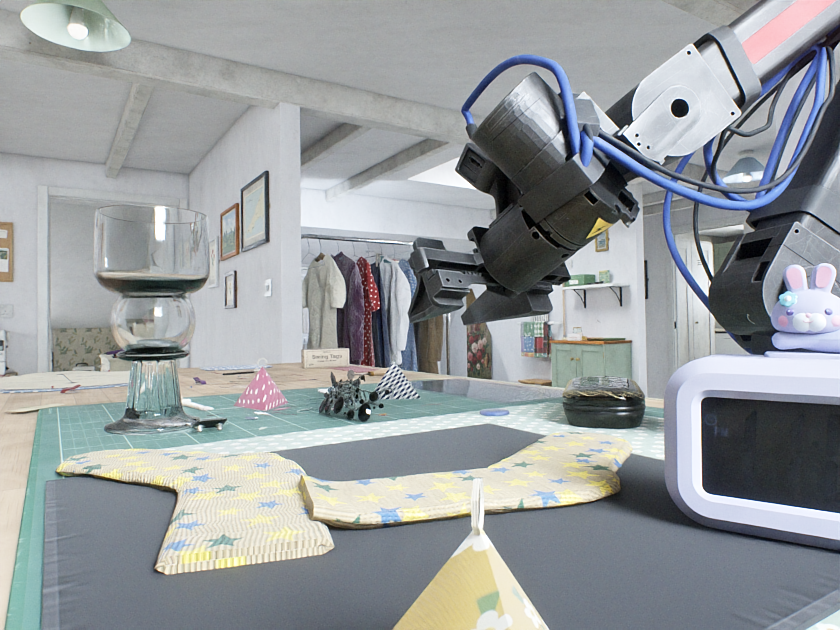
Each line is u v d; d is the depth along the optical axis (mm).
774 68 411
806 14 416
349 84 2987
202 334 4255
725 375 258
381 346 3192
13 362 4032
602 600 201
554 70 384
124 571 232
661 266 6527
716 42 406
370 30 2444
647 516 288
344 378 1142
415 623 132
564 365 5368
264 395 705
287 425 586
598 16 2360
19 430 600
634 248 5148
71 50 2358
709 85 400
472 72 2867
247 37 2488
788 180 424
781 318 259
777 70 413
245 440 510
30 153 4067
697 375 265
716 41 406
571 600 202
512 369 6506
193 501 299
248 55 2652
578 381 625
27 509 324
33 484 377
